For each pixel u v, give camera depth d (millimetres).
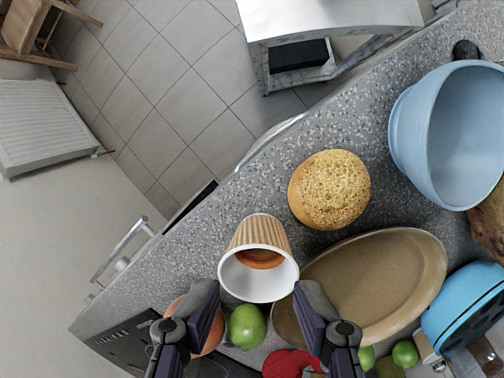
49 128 680
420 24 231
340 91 153
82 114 1028
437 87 80
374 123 147
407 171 125
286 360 254
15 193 478
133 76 934
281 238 146
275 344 275
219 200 184
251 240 130
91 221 774
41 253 486
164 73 927
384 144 152
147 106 1000
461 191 122
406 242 180
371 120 146
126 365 424
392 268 194
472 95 99
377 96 138
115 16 780
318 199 140
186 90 960
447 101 121
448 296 170
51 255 520
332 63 744
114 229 870
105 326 329
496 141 95
